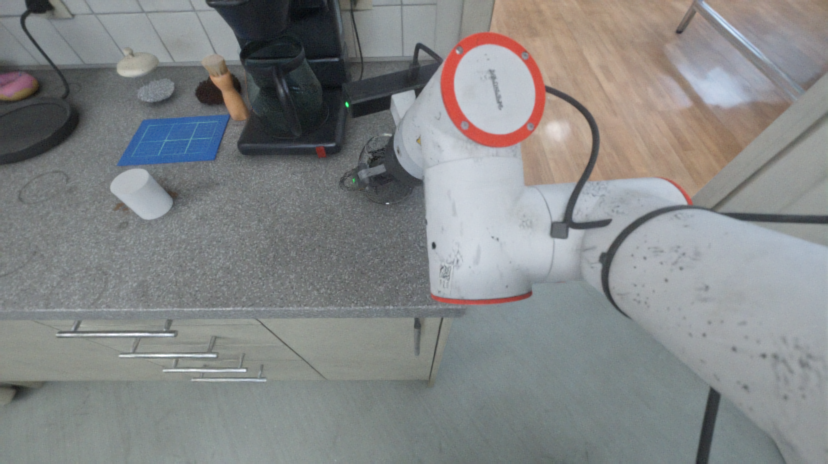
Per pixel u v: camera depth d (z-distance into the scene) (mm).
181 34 755
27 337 709
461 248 235
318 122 616
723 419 1146
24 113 694
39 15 716
